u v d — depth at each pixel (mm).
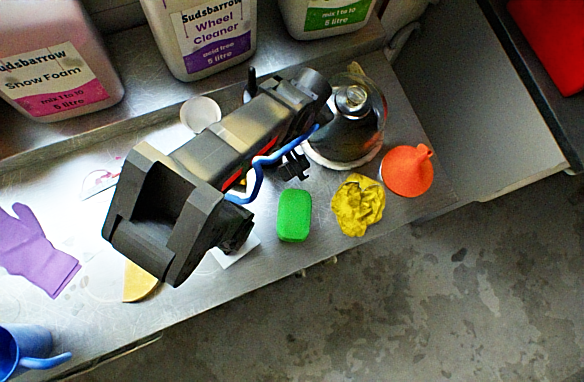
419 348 1610
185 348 1510
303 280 1615
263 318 1566
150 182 326
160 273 322
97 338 657
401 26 1148
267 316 1569
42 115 636
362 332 1598
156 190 330
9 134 661
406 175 741
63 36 502
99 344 655
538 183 1832
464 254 1717
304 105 437
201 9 554
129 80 705
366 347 1587
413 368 1591
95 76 595
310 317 1587
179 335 1518
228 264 694
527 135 940
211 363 1509
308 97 454
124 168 292
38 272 662
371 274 1652
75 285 670
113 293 675
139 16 717
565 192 1838
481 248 1732
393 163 756
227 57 690
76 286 670
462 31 1006
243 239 606
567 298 1729
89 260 681
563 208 1819
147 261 320
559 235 1788
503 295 1698
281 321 1571
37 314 654
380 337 1602
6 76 529
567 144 849
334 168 755
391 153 774
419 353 1606
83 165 714
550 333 1686
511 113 960
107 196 708
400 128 802
